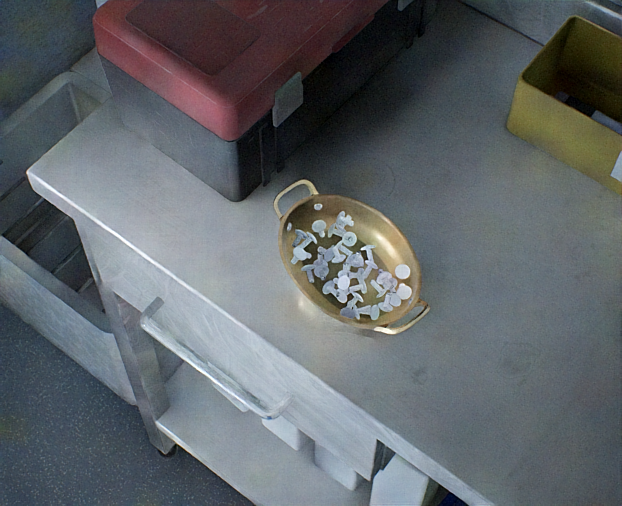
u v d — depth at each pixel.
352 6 1.089
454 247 1.124
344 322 1.057
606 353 1.055
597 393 1.031
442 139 1.204
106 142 1.201
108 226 1.138
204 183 1.169
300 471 1.715
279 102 1.061
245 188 1.136
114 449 1.946
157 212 1.148
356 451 1.137
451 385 1.036
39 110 1.991
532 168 1.181
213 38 1.043
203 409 1.775
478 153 1.193
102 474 1.920
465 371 1.044
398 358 1.052
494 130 1.211
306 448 1.737
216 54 1.031
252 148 1.087
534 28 1.272
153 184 1.168
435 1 1.272
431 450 0.999
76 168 1.180
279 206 1.152
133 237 1.130
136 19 1.057
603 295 1.091
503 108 1.229
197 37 1.043
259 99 1.037
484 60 1.270
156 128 1.147
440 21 1.305
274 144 1.129
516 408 1.022
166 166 1.182
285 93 1.061
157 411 1.742
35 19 1.901
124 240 1.129
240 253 1.119
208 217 1.144
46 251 2.147
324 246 1.123
